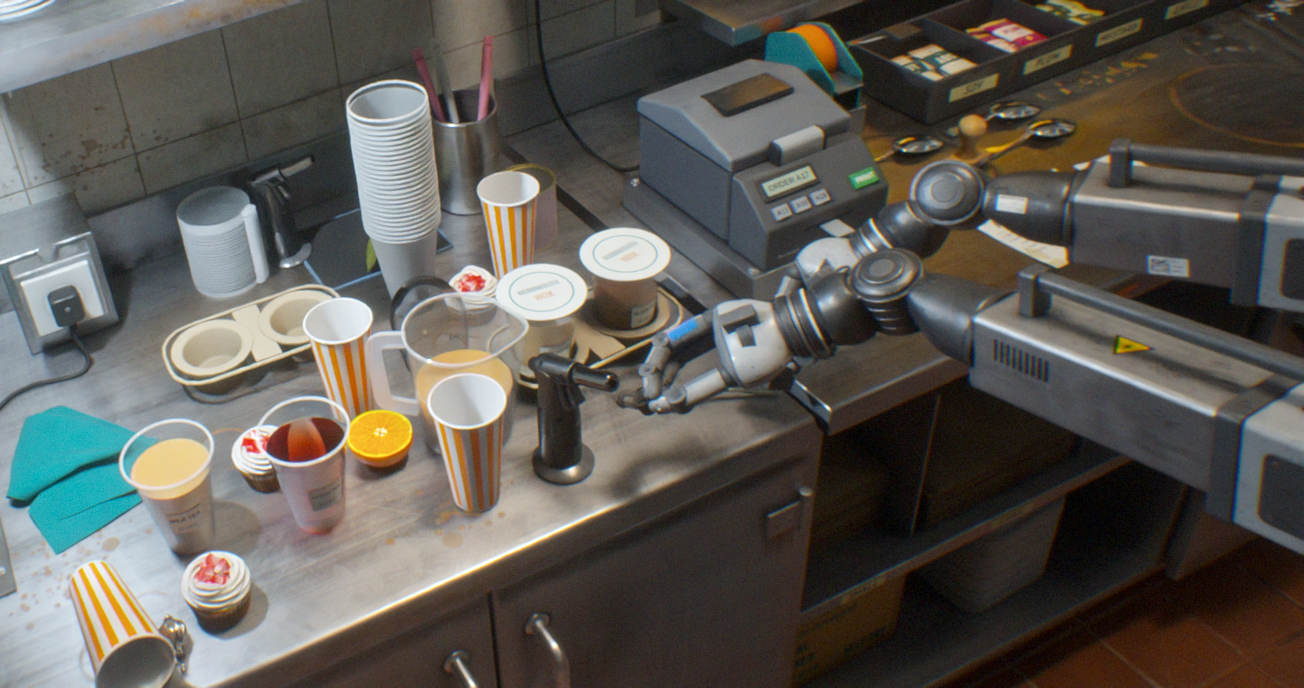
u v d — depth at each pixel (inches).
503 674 47.89
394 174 51.83
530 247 56.54
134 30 45.40
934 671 67.41
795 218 52.08
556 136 68.75
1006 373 35.36
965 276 53.26
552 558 45.21
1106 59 66.77
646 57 70.80
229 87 61.63
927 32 68.71
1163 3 66.52
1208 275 36.81
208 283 60.09
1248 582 76.45
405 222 53.37
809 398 48.89
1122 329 33.53
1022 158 60.11
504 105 68.41
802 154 53.10
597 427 48.88
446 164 61.92
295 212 66.17
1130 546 72.26
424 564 44.35
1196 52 65.96
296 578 44.70
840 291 39.99
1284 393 29.36
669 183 57.90
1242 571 77.16
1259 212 34.79
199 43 59.78
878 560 59.50
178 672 41.98
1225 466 29.61
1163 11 66.87
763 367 40.93
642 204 59.71
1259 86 62.28
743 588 51.73
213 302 60.19
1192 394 30.50
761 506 49.14
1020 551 68.49
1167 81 63.98
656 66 71.45
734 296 54.52
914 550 59.67
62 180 60.49
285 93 63.10
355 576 44.36
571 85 69.61
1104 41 66.08
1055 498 67.88
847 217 53.25
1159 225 37.08
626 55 70.13
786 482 49.03
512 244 55.93
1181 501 68.12
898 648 68.93
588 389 50.83
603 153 66.44
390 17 63.35
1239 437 29.04
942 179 41.93
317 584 44.31
